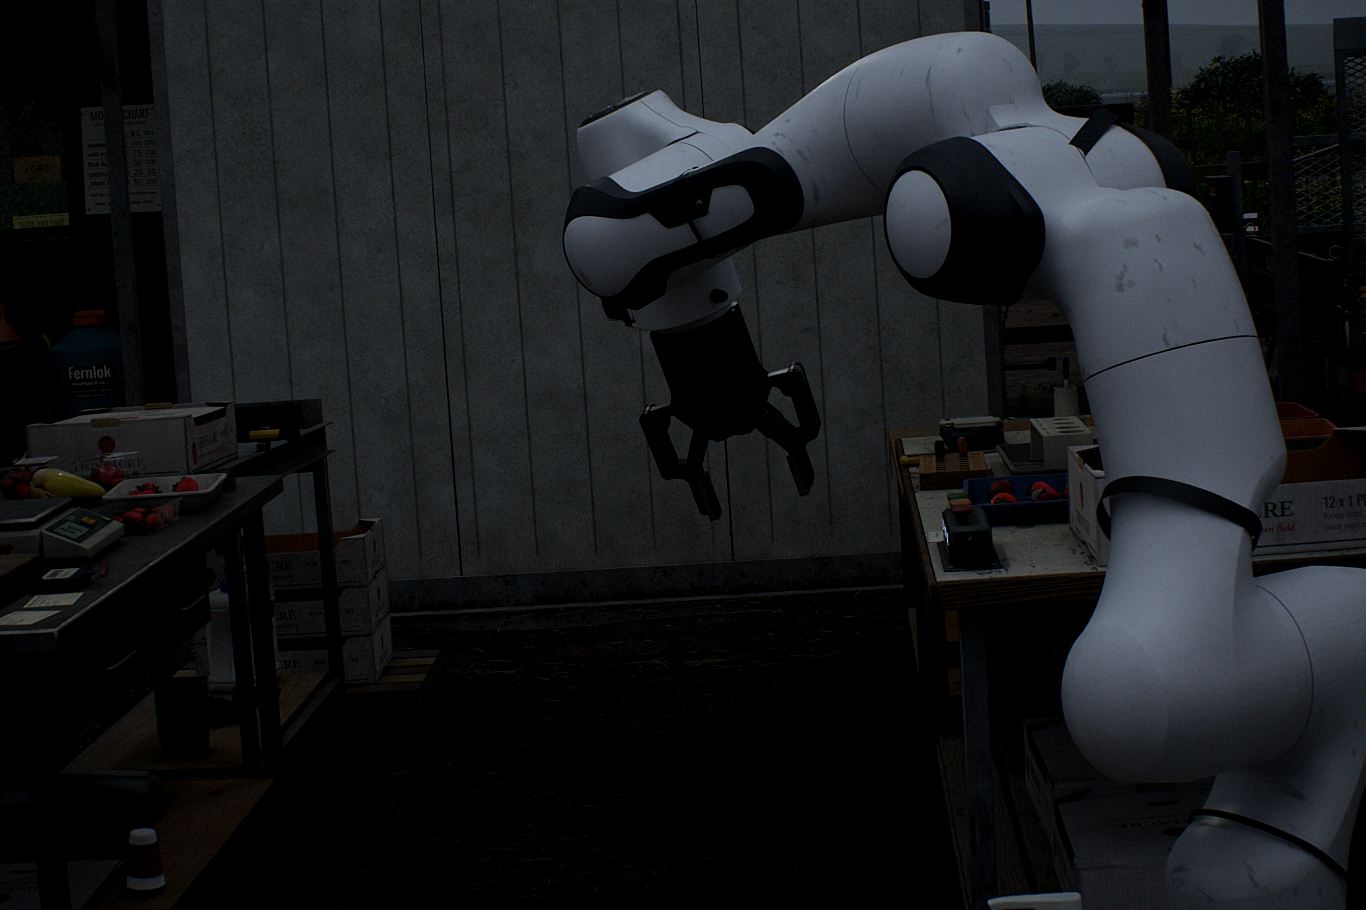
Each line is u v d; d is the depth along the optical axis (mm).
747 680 7319
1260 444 1609
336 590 6630
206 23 8604
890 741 6494
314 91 8600
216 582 6937
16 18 10162
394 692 6845
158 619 4452
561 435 8637
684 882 5405
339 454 8689
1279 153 5245
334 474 8695
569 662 7755
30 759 3815
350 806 6211
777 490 8606
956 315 8525
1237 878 1592
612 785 6258
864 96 1824
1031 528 4078
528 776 6400
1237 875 1593
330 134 8607
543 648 7975
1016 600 3674
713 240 1935
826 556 8609
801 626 8053
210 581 6937
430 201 8604
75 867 4731
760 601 8512
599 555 8660
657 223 1965
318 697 6404
